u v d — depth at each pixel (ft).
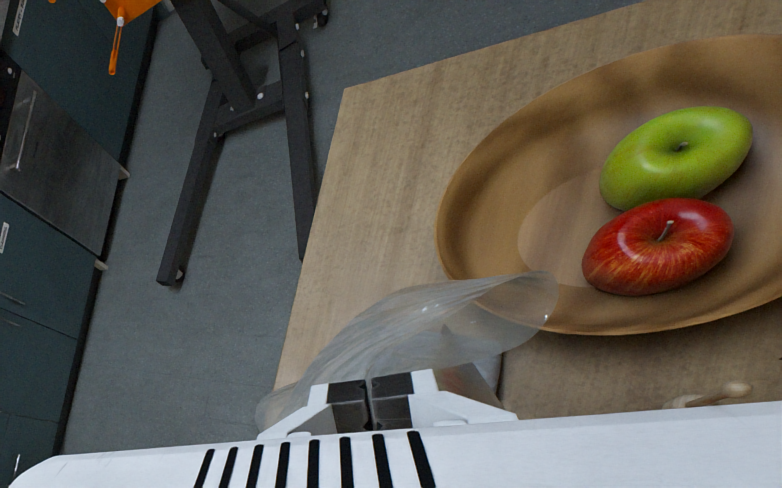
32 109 5.257
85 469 0.428
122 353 6.732
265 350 5.273
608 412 1.324
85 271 6.719
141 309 6.604
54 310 6.406
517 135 1.427
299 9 5.086
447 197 1.481
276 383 1.986
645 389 1.283
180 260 5.886
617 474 0.207
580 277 1.385
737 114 1.100
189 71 6.615
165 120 6.796
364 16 5.037
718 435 0.204
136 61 6.691
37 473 0.464
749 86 1.157
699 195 1.189
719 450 0.198
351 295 1.831
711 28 1.292
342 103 1.960
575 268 1.395
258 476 0.312
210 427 5.609
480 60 1.648
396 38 4.783
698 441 0.206
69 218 6.251
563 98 1.345
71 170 6.118
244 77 5.027
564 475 0.218
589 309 1.339
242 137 5.867
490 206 1.522
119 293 6.939
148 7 4.043
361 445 0.297
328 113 5.158
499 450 0.247
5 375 5.976
